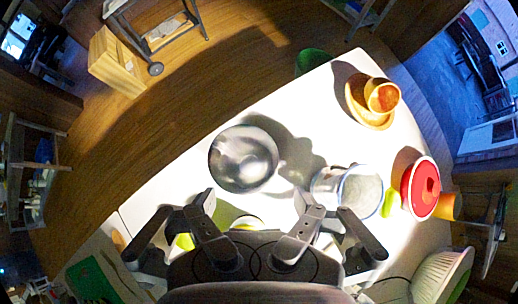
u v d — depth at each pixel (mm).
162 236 80
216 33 1201
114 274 263
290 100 326
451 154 1053
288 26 1212
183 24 955
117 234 277
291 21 1223
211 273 55
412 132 319
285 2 1273
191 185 303
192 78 1135
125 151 1060
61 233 906
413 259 269
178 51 1179
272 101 326
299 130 318
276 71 1138
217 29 1209
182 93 1118
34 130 573
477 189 691
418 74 1178
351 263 63
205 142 315
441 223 280
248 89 1117
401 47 1057
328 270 56
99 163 1045
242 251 71
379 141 315
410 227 285
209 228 79
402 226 286
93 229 955
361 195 214
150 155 1056
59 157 1051
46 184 756
